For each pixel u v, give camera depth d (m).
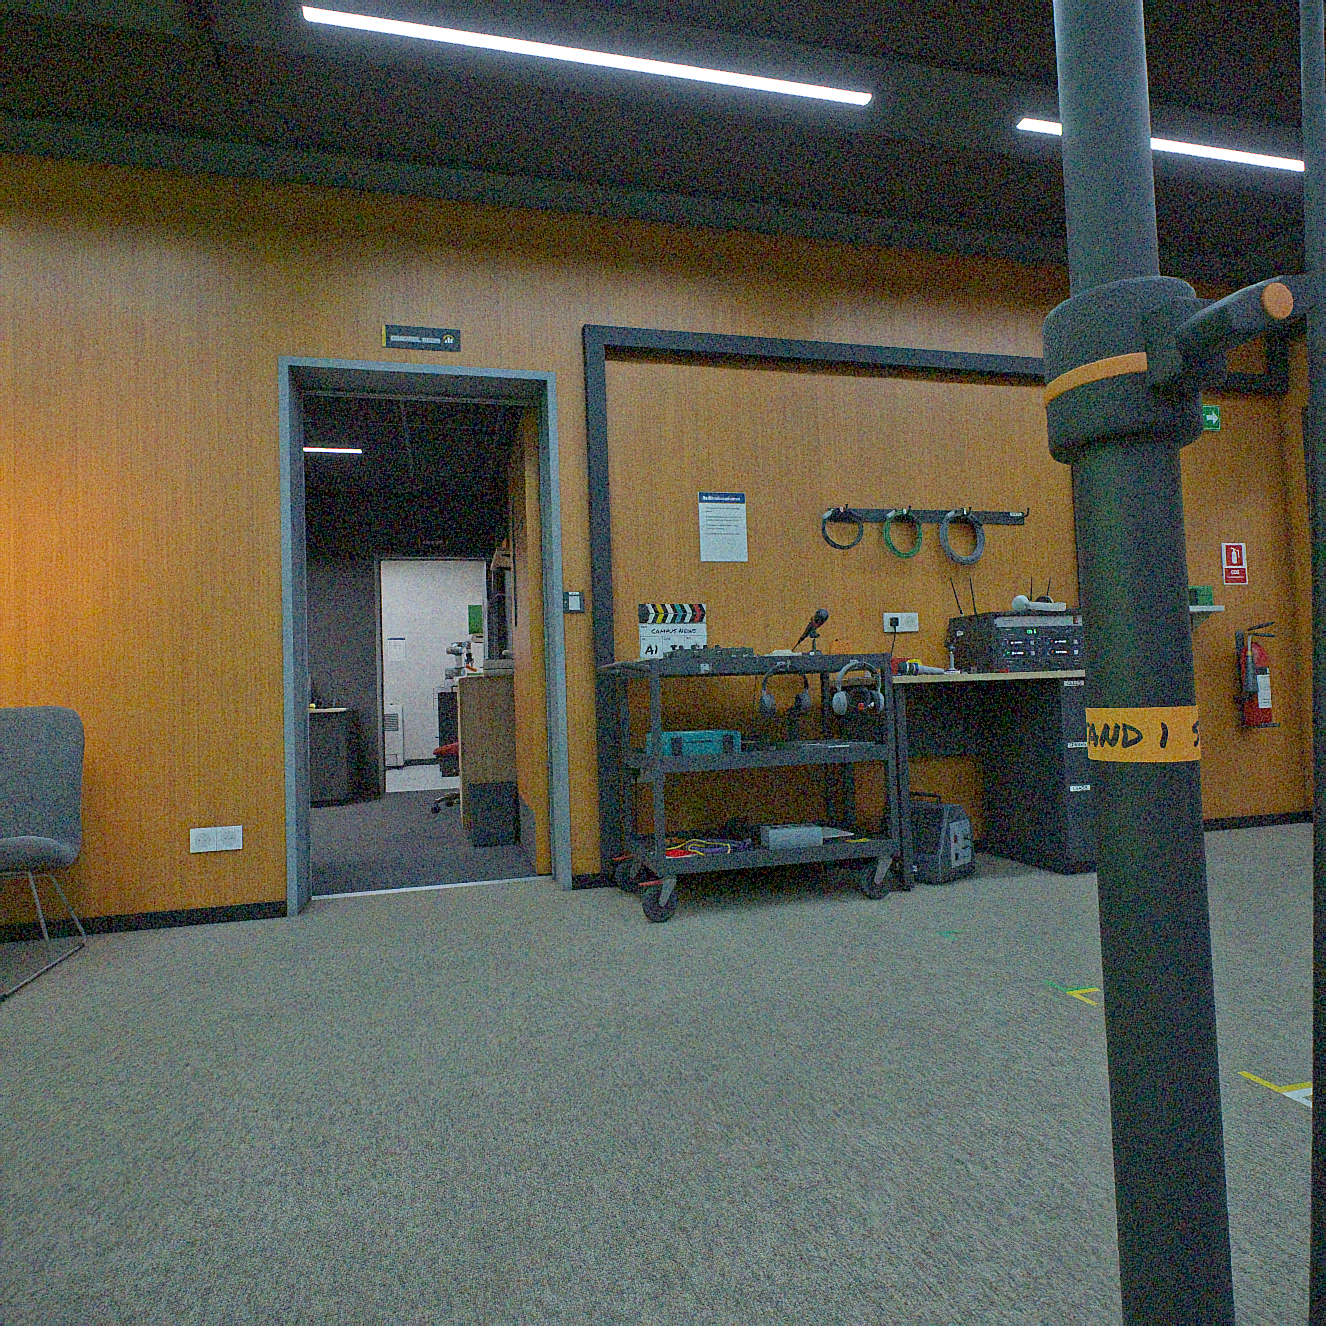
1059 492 3.988
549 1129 1.483
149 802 2.985
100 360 3.018
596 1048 1.818
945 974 2.204
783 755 2.920
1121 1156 0.300
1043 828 3.393
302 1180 1.351
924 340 3.851
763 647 3.583
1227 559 4.208
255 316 3.153
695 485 3.545
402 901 3.240
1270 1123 1.417
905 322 3.831
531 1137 1.458
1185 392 0.290
